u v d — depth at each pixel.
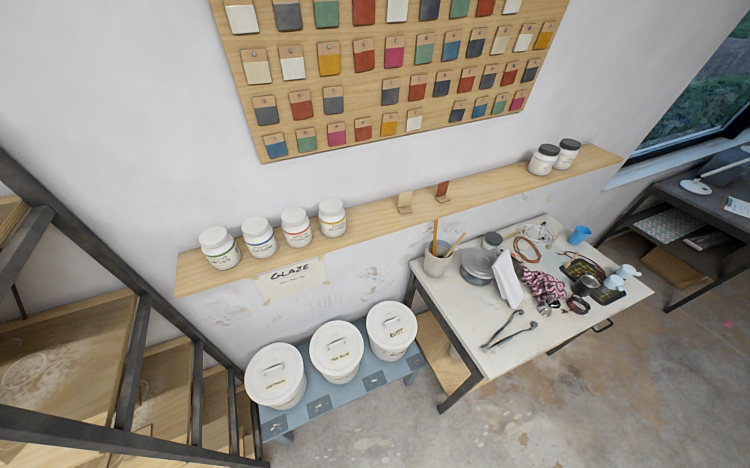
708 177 1.887
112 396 0.606
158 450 0.654
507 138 1.022
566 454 1.474
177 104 0.554
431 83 0.727
